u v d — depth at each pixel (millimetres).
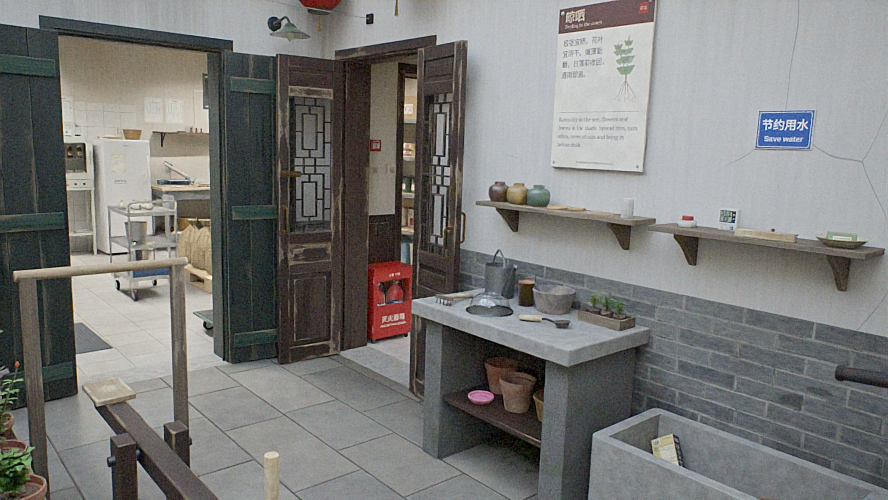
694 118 2623
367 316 5056
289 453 3254
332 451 3289
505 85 3380
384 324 5070
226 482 2961
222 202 4378
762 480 2447
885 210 2152
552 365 2628
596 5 2895
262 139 4372
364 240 4842
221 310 4498
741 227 2514
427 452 3294
